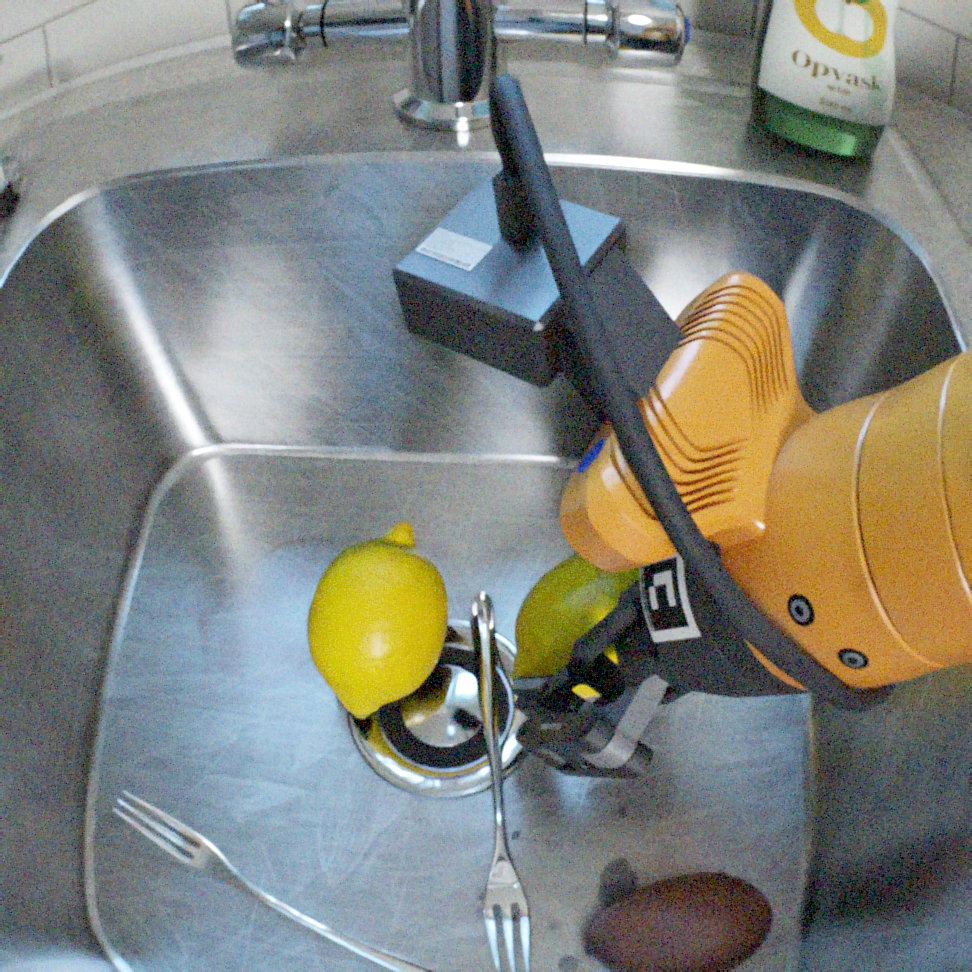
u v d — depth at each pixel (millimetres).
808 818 329
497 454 445
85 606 362
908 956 178
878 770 276
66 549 347
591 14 272
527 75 337
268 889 317
